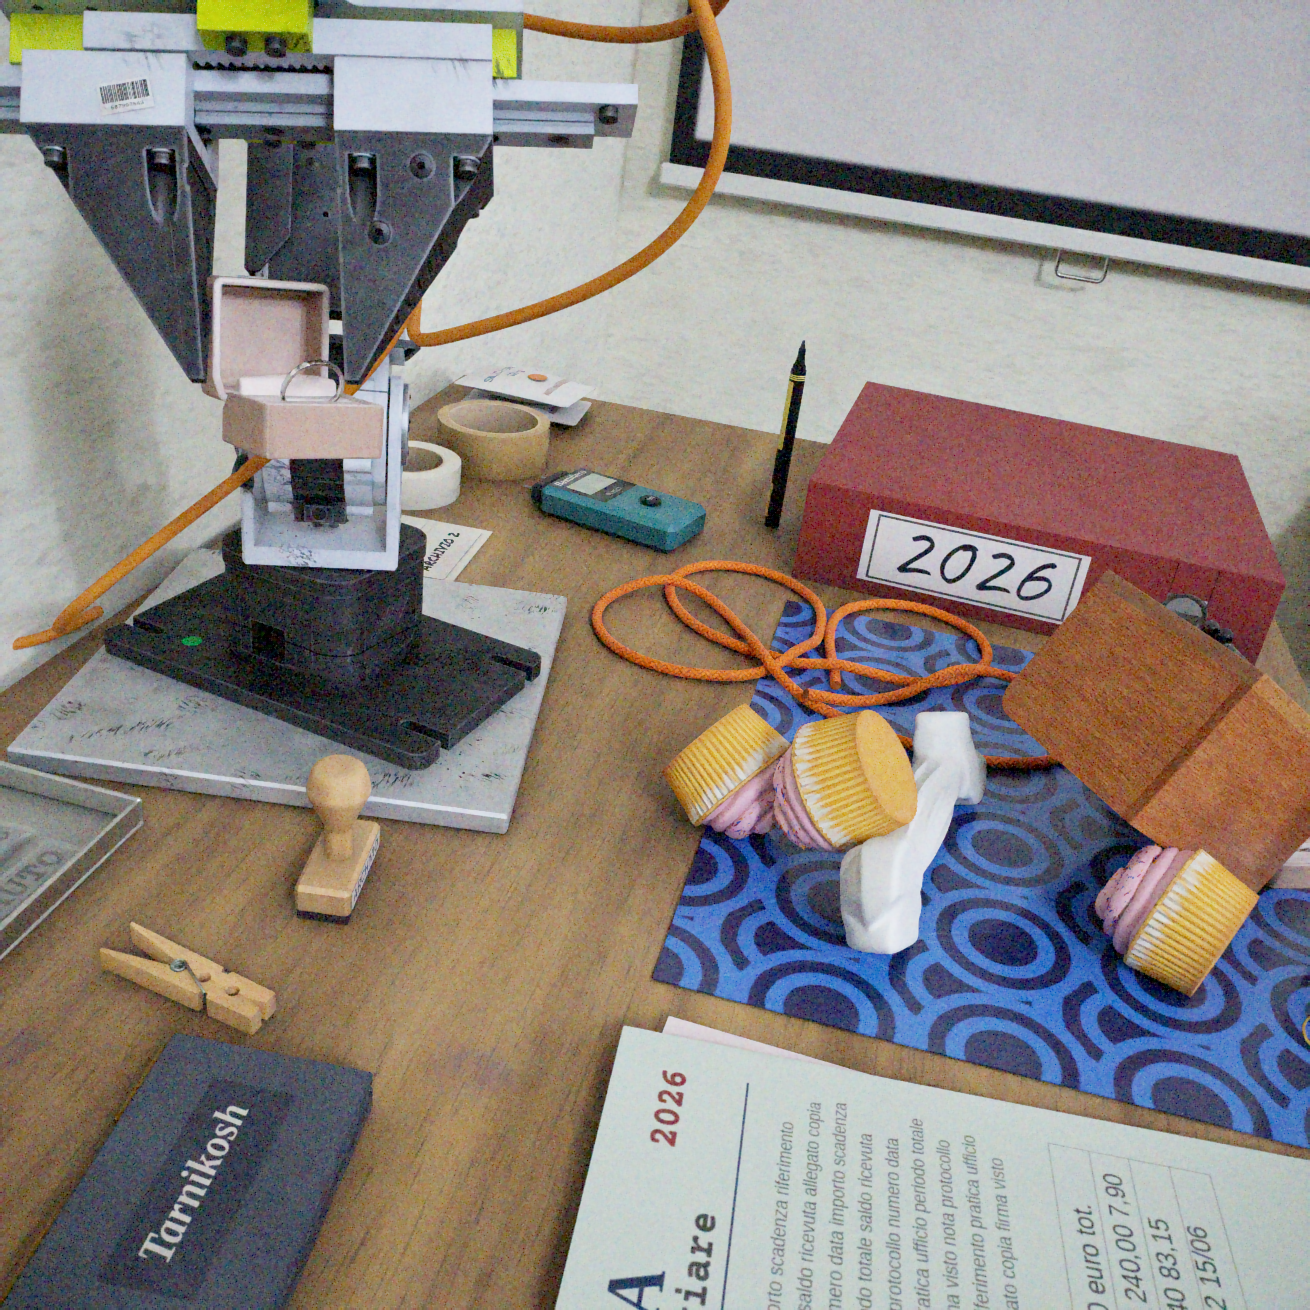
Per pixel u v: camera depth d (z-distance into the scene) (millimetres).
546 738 691
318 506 619
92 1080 455
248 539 631
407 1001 508
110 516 753
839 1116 466
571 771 666
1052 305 1680
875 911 530
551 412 1136
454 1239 417
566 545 919
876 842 543
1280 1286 422
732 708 742
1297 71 1458
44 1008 482
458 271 1216
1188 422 1703
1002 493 904
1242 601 829
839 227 1702
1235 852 602
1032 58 1519
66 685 659
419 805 605
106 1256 377
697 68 1615
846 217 1694
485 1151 449
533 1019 508
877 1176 444
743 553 944
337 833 545
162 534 593
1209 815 579
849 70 1573
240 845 581
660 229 1760
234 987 490
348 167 341
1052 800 692
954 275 1693
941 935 581
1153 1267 423
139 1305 365
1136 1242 431
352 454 351
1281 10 1436
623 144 1700
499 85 351
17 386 649
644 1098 463
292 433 339
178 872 560
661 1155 442
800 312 1764
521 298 1421
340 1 336
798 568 912
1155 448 1048
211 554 813
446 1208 427
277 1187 405
